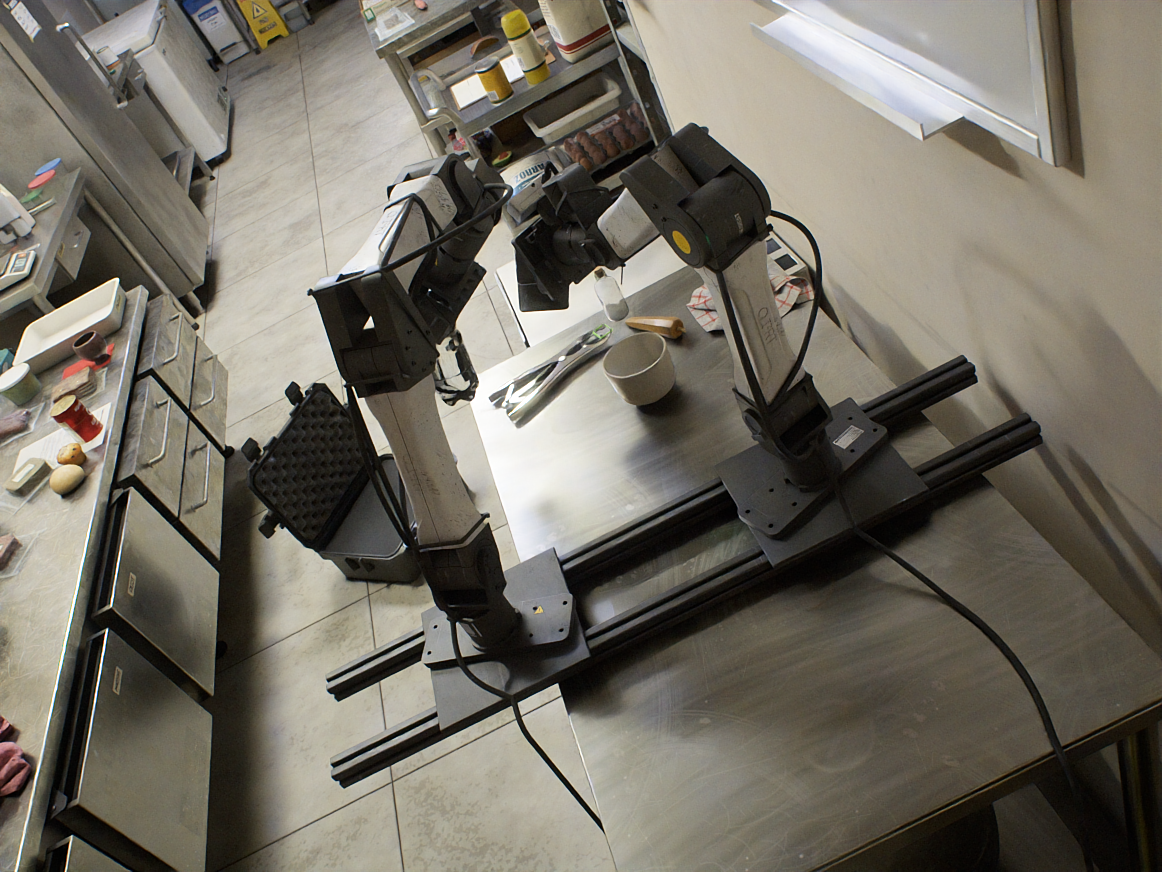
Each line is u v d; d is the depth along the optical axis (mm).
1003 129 897
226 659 2965
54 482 2536
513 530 1414
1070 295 965
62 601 2208
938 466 1161
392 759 1193
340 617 2896
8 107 4132
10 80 4079
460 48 4673
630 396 1456
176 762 2166
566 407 1569
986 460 1156
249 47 8534
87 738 1974
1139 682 923
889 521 1165
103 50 5589
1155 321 849
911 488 1139
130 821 1927
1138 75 715
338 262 4686
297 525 2901
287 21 8285
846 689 1035
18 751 1857
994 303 1140
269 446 2819
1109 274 881
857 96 1058
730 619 1156
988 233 1067
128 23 6490
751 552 1173
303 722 2657
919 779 940
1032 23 777
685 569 1236
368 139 5743
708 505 1269
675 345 1571
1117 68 733
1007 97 875
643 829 1014
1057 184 889
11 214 3734
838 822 941
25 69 4072
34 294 3411
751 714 1058
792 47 1175
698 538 1264
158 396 3000
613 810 1042
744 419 1158
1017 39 816
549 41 3020
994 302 1139
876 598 1098
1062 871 1545
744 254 987
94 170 4354
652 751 1073
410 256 1017
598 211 1236
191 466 2977
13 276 3431
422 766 2399
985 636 1016
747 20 1479
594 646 1167
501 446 1564
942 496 1161
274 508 2827
